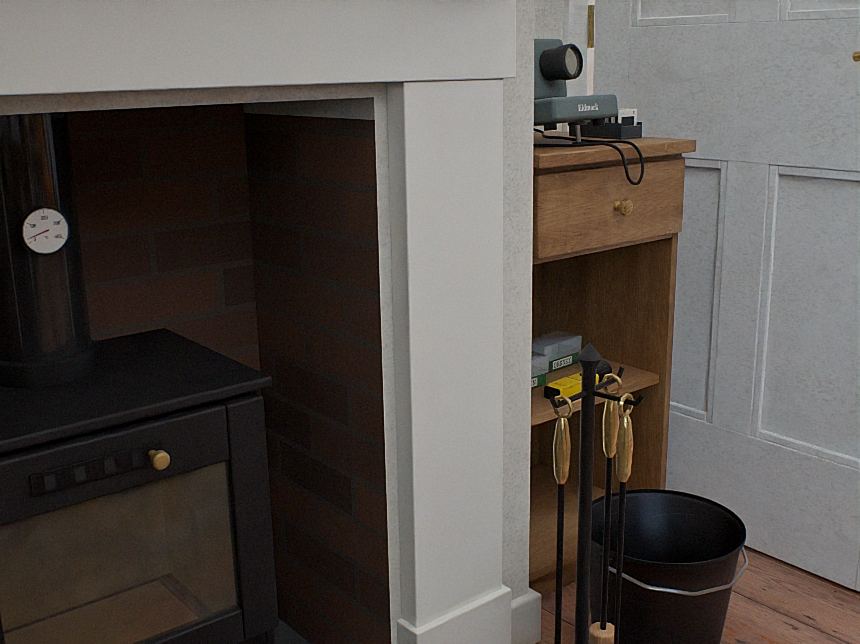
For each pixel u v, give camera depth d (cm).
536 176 155.5
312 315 151.3
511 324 154.0
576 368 196.1
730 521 159.1
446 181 134.7
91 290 146.3
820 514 187.0
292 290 154.7
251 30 111.2
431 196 133.5
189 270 156.1
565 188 159.6
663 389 191.6
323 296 147.8
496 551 156.0
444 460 144.7
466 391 144.9
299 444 161.9
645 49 199.7
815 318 182.2
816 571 189.9
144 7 102.8
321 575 164.1
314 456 158.7
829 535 186.3
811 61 172.3
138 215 148.8
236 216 159.6
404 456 142.1
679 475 212.7
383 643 152.3
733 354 196.3
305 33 115.7
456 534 149.3
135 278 150.5
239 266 161.7
